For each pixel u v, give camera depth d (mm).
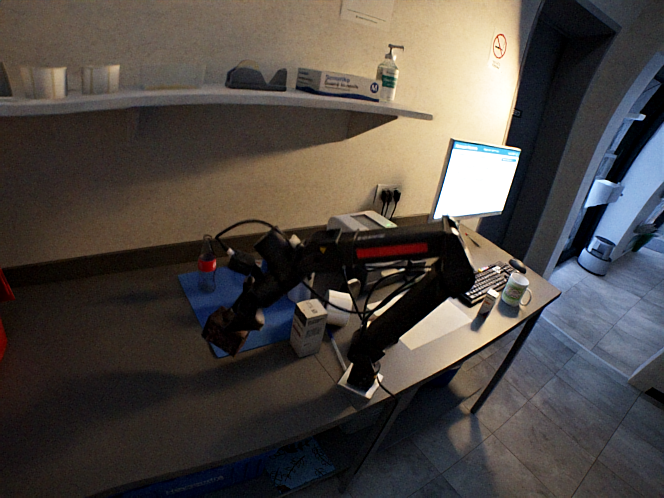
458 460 1482
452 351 933
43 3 614
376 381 794
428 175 1531
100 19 677
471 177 1261
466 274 569
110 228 968
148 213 1011
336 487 1338
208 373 767
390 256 612
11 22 606
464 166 1207
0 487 456
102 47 712
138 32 738
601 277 3593
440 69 1267
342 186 1325
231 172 1084
